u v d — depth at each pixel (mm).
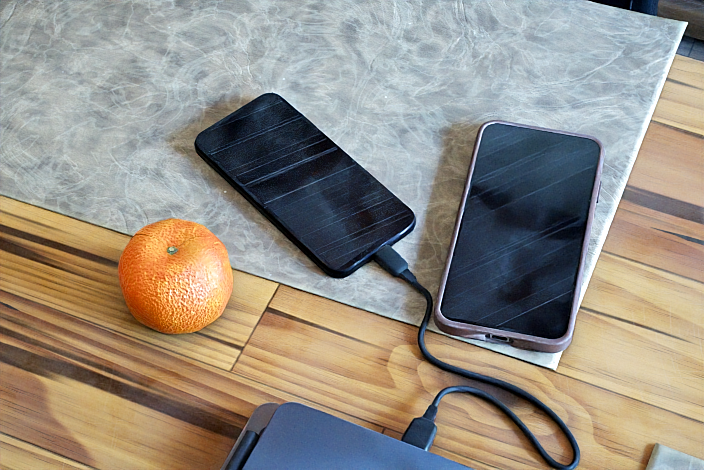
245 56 1045
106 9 1072
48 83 1030
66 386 888
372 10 1072
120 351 903
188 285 875
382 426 872
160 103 1019
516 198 957
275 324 914
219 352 902
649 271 938
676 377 892
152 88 1027
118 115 1013
